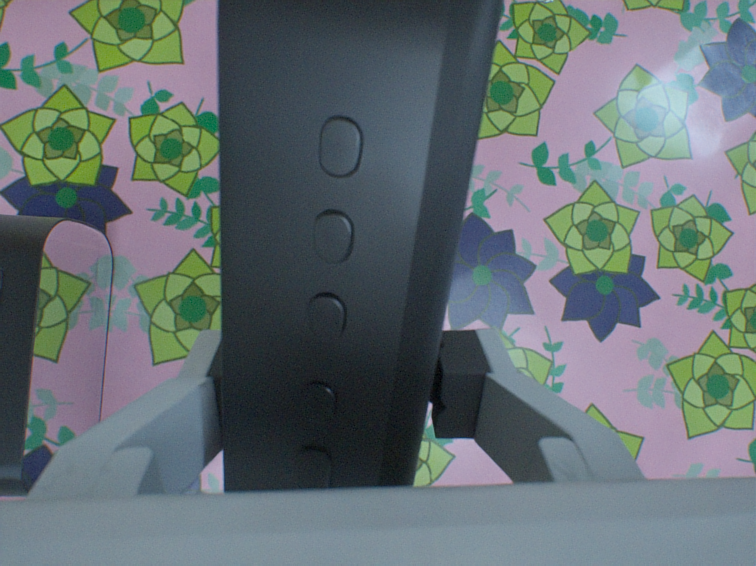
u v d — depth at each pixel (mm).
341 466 81
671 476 289
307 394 75
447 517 53
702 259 301
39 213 267
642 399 291
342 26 56
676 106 307
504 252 290
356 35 56
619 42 307
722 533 52
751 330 301
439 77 56
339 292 69
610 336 292
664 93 307
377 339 71
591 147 300
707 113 309
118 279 268
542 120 298
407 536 51
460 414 94
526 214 293
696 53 311
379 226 64
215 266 274
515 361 285
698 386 295
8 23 273
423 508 54
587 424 77
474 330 102
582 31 305
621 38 307
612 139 302
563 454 71
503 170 293
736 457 294
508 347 286
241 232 69
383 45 56
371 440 77
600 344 291
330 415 76
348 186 63
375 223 64
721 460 293
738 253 304
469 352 95
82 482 64
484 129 294
